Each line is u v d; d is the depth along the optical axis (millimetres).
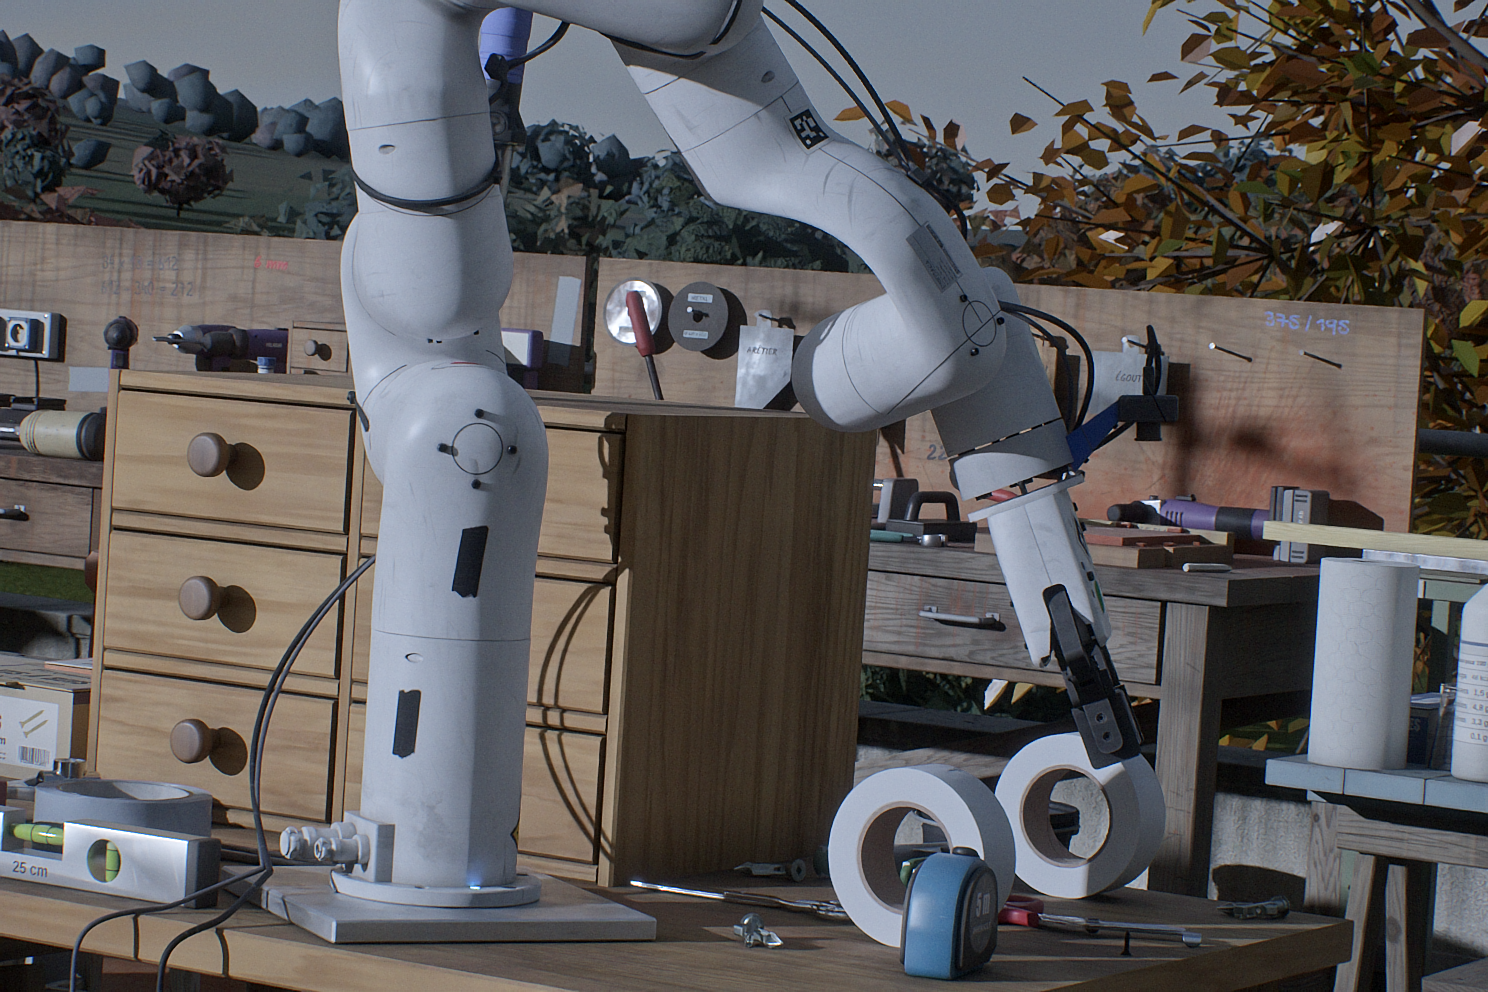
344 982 2348
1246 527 6787
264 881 2444
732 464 2744
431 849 2451
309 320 7947
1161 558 6391
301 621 2789
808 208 2468
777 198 2476
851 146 2500
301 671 2790
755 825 2804
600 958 2381
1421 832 4811
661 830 2706
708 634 2735
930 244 2471
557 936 2425
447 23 2463
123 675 2872
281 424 2798
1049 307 7102
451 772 2450
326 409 2780
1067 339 7084
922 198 2487
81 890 2506
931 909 2382
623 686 2657
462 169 2439
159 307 8143
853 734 2905
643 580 2665
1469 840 4780
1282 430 6872
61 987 5966
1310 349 6846
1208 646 6242
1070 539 2550
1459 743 4669
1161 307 6990
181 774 2844
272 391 2805
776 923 2555
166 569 2851
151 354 8154
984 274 2507
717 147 2482
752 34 2482
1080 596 2544
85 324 8243
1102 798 7127
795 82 2500
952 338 2469
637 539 2655
